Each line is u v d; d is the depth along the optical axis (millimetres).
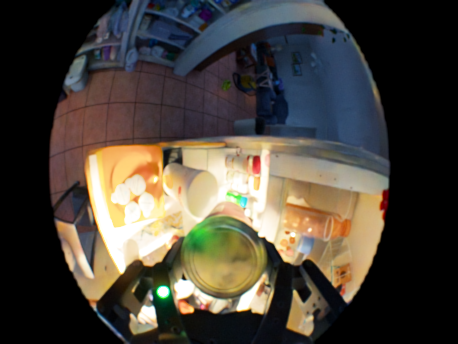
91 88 320
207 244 75
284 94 2976
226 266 71
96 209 162
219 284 68
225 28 521
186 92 1301
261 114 2915
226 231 75
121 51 371
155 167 315
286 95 2933
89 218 327
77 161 325
